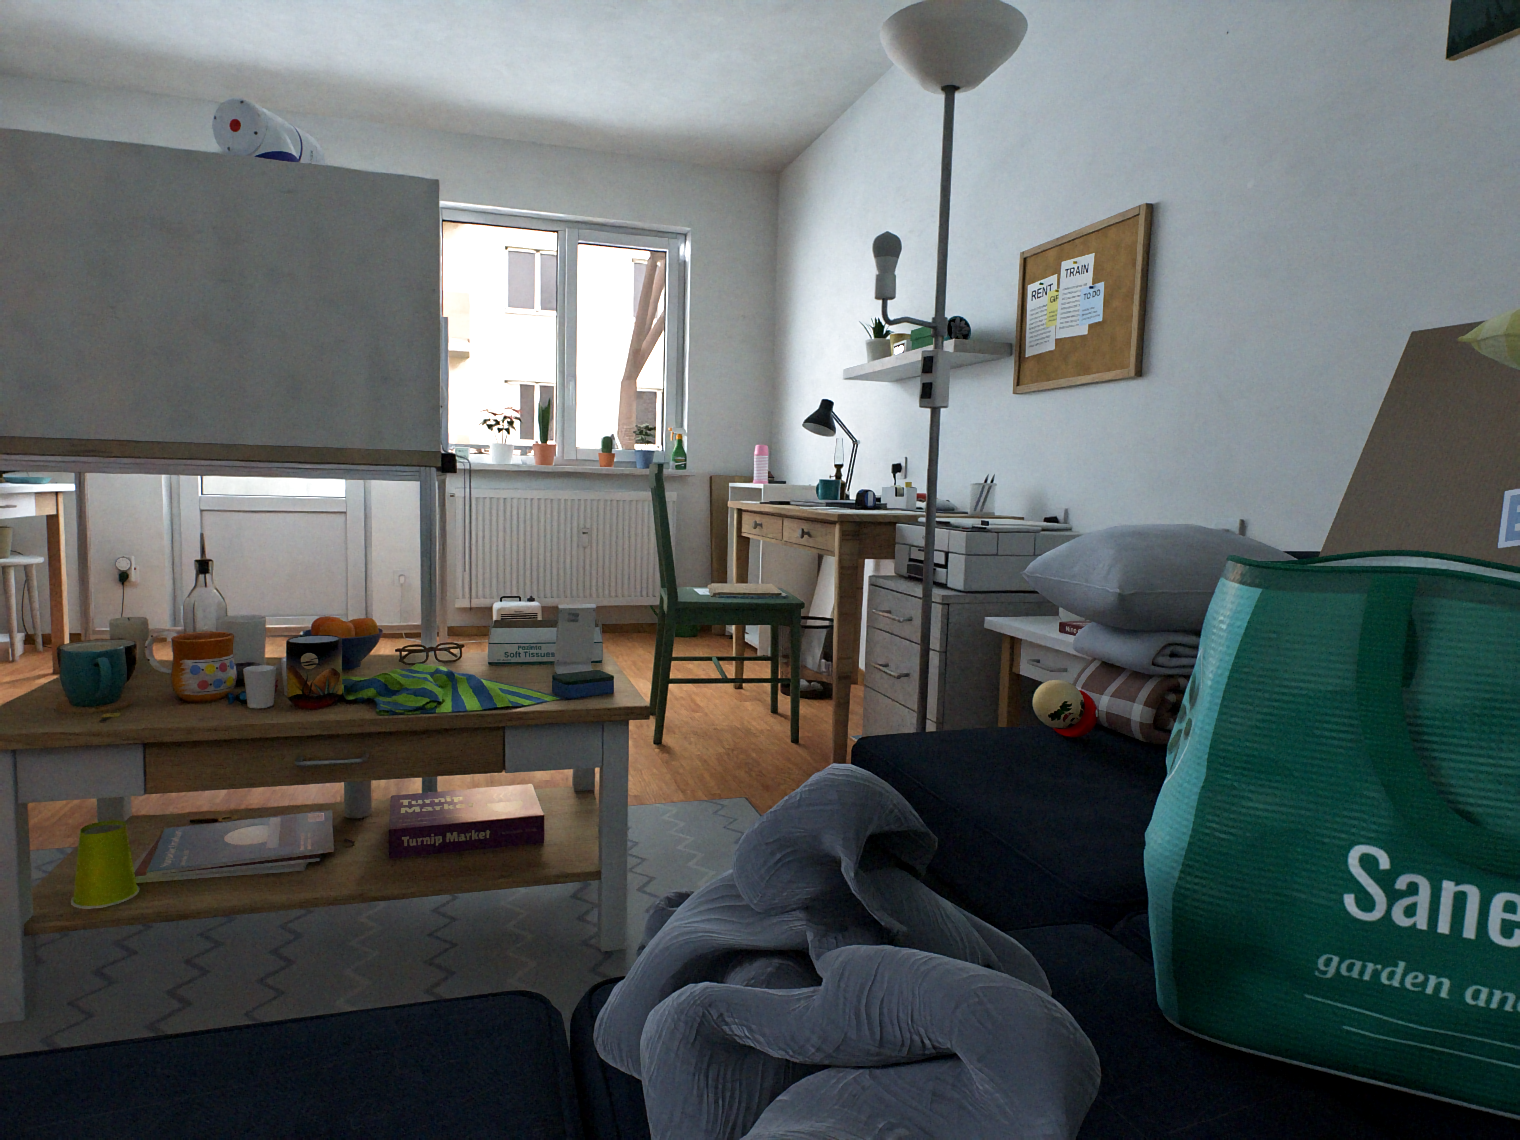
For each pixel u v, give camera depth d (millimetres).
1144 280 2348
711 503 5139
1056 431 2718
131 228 1851
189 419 1914
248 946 1653
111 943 1650
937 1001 470
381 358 2012
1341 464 1832
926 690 2087
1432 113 1658
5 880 1389
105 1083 627
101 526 4364
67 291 1833
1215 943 671
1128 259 2400
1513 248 1530
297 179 1932
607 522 4942
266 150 2247
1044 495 2776
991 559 2293
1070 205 2653
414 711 1522
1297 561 790
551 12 3404
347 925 1739
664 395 5191
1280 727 650
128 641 1657
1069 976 782
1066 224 2671
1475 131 1587
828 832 542
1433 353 1477
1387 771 608
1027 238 2858
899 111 3702
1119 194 2454
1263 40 2009
